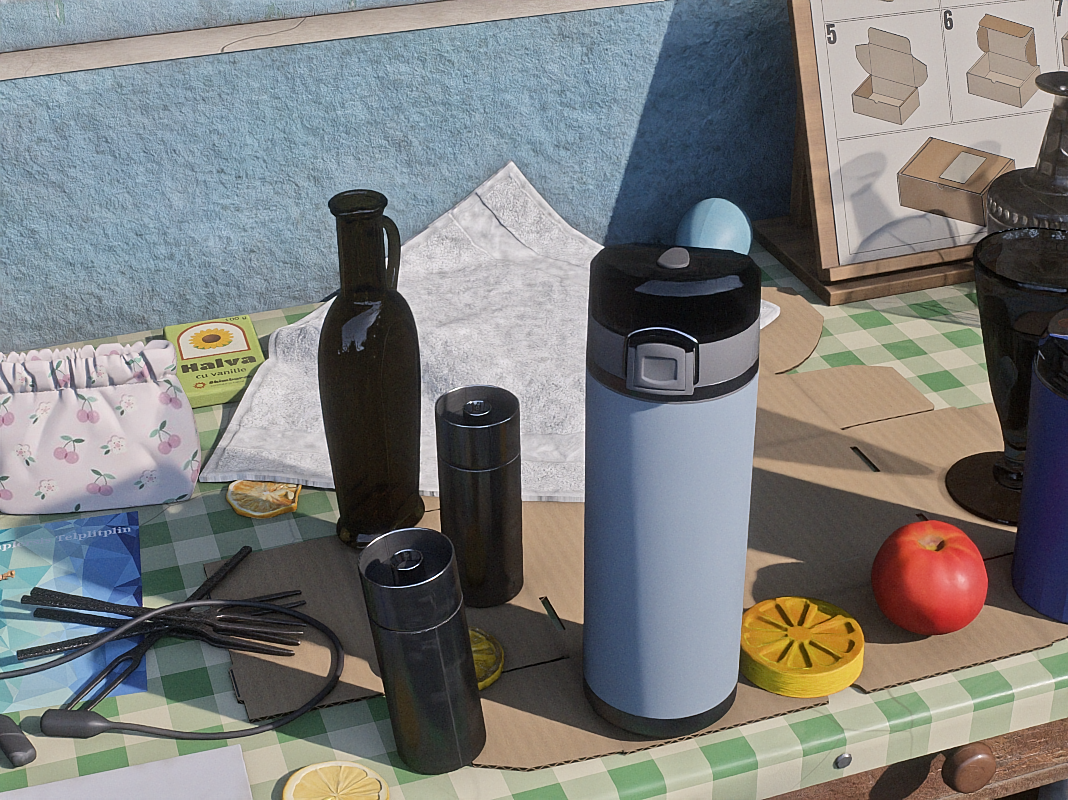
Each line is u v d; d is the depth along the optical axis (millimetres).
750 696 865
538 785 815
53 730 844
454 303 1259
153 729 845
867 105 1255
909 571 873
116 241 1228
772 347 1199
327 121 1238
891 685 872
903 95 1263
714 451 749
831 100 1246
